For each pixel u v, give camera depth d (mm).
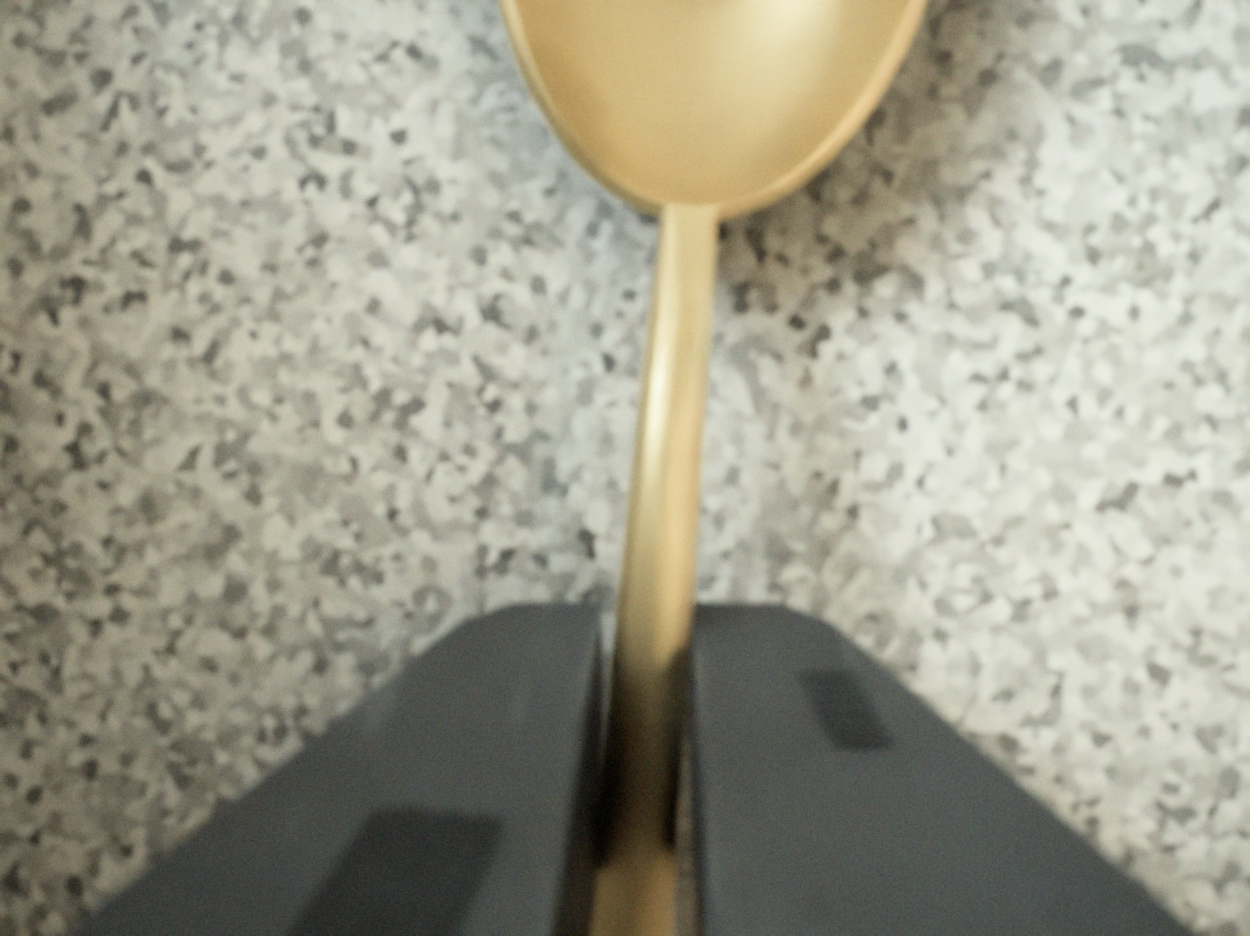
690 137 110
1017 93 117
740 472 120
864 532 119
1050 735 119
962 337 118
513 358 121
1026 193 117
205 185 122
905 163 118
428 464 122
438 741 78
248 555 123
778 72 111
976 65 117
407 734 80
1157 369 117
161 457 123
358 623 123
